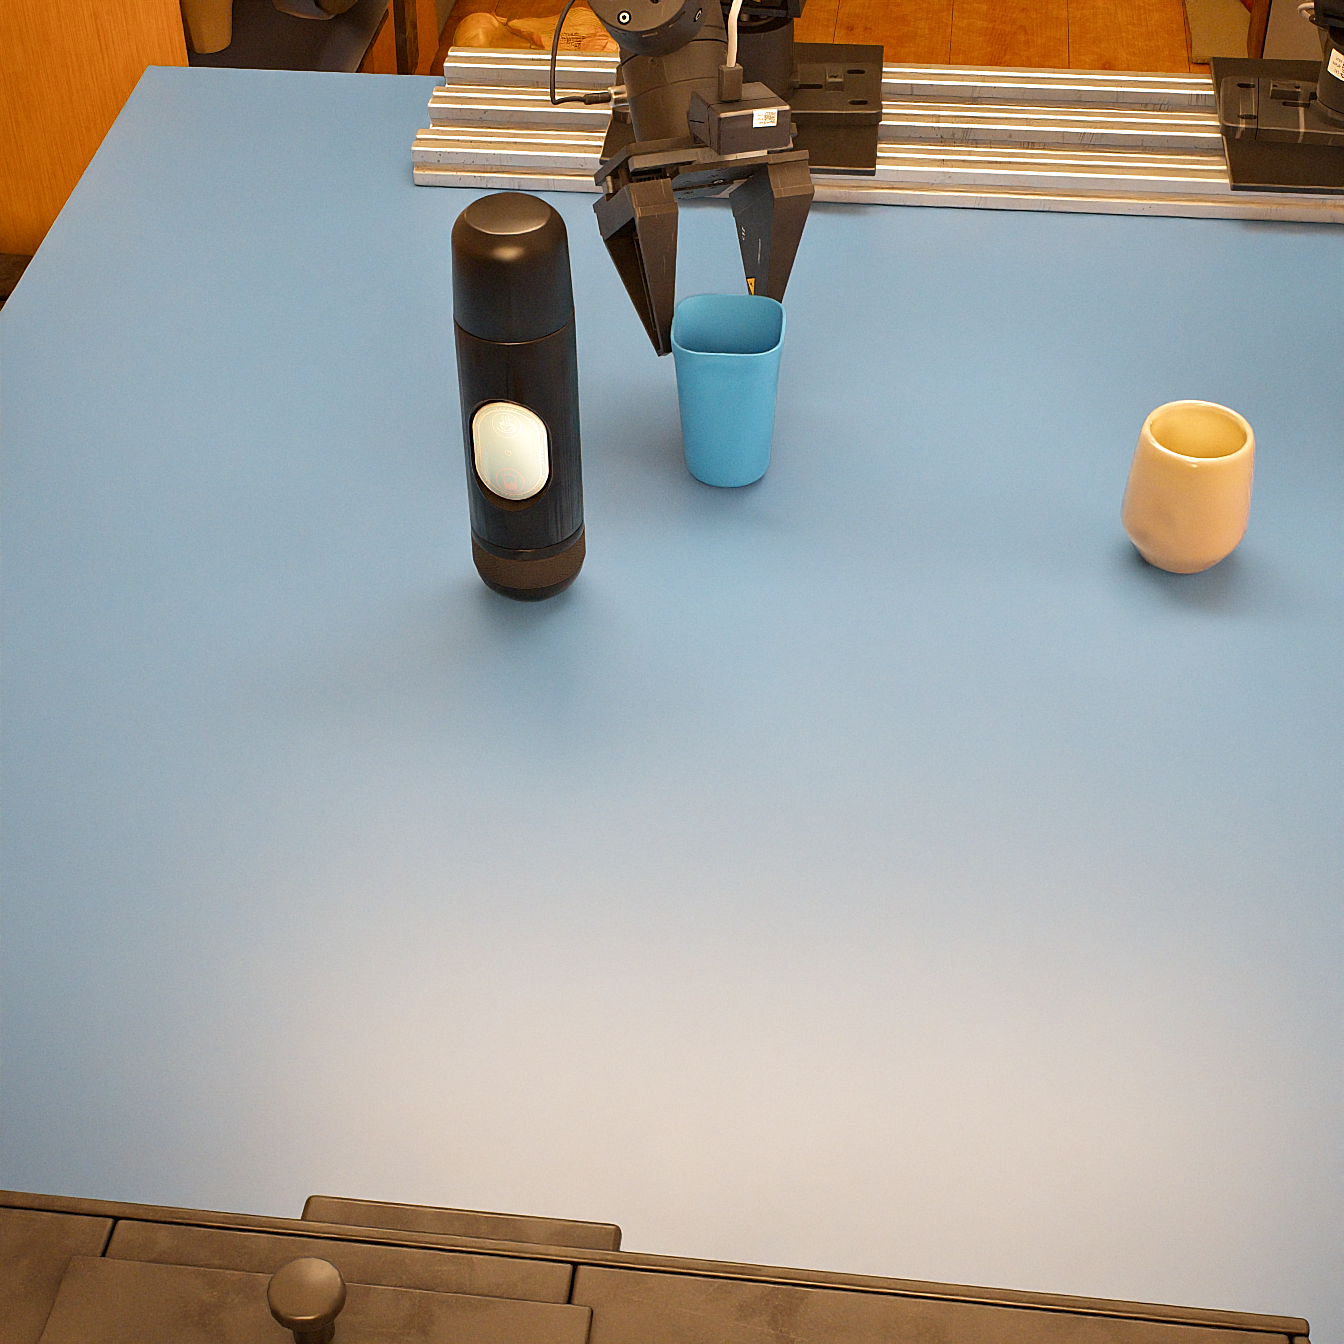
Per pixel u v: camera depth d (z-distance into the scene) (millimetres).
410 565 1293
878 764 1165
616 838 1127
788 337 1467
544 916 1088
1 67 2429
